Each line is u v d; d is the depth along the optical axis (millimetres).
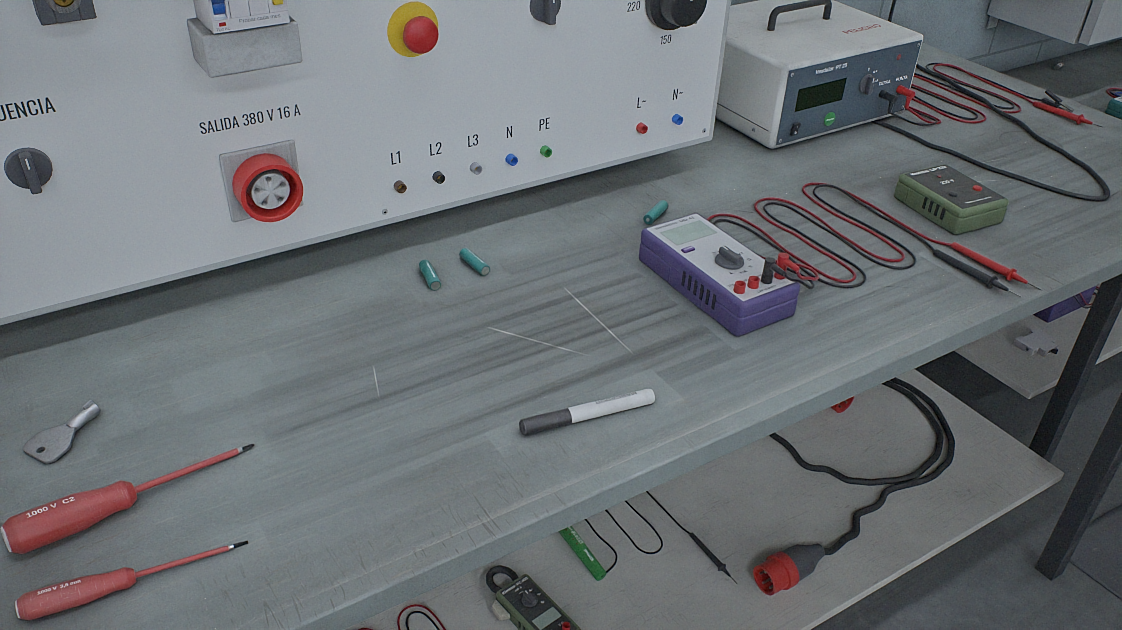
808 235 1234
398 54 1015
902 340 1050
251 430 898
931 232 1251
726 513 1741
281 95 968
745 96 1438
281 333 1024
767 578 1607
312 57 965
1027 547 1984
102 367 968
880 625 1812
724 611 1563
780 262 1047
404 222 1228
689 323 1064
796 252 1198
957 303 1114
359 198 1081
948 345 1071
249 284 1100
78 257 942
